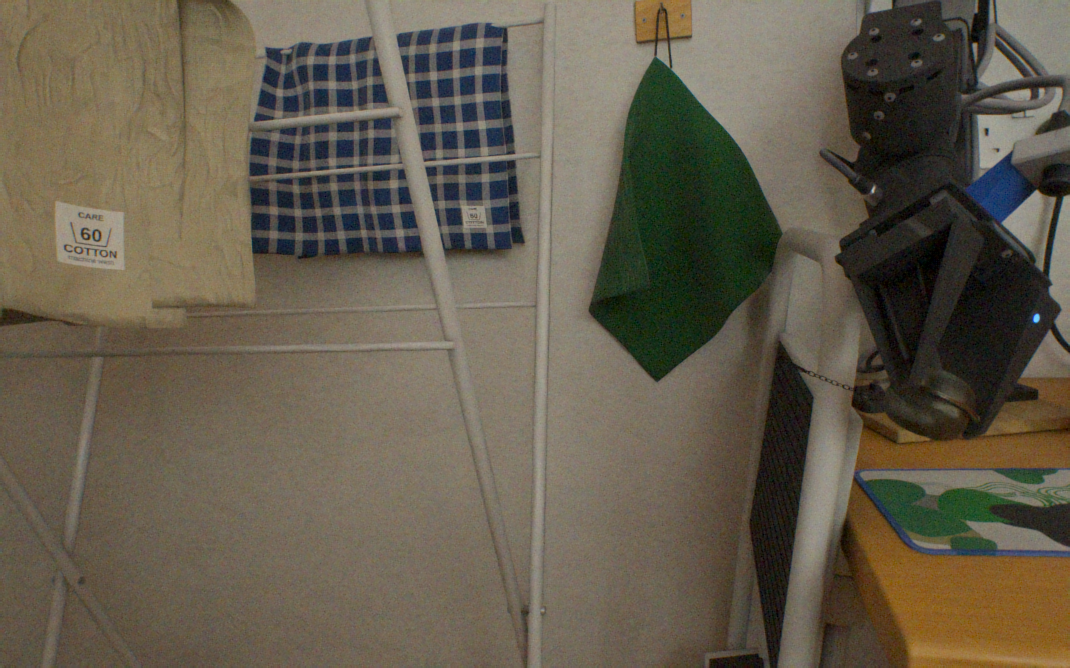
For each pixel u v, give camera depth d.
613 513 1.025
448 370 1.043
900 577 0.431
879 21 0.442
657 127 0.896
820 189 0.895
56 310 0.431
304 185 0.999
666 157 0.906
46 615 0.962
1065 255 0.849
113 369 1.079
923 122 0.427
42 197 0.434
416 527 1.097
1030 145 0.402
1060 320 0.861
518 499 1.053
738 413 0.963
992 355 0.421
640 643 1.049
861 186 0.454
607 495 1.022
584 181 0.957
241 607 1.194
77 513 0.890
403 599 1.124
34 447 0.950
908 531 0.485
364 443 1.093
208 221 0.484
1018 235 0.856
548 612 1.073
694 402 0.973
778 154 0.899
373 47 0.941
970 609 0.394
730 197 0.852
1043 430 0.677
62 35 0.440
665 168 0.910
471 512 1.073
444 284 0.551
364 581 1.134
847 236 0.441
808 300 0.920
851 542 0.505
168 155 0.470
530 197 0.976
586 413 1.009
